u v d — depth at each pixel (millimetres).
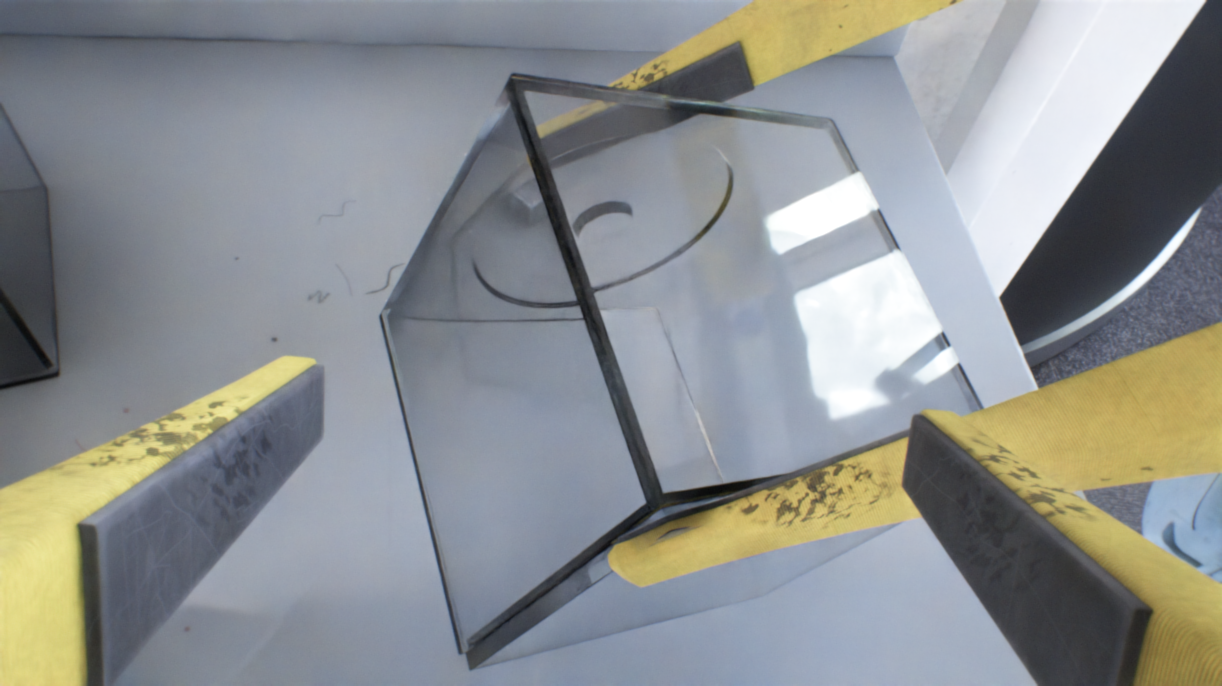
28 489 59
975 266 326
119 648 60
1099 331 1524
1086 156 453
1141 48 400
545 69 365
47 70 335
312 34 355
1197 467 117
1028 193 468
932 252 327
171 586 67
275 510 246
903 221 335
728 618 241
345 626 230
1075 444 113
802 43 174
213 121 329
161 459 67
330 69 351
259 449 82
